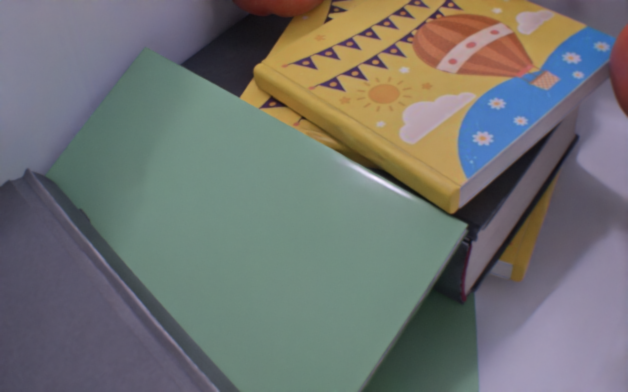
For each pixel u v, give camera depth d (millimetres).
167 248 358
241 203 355
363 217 330
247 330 325
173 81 404
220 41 483
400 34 401
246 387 313
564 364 361
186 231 358
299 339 315
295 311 321
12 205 329
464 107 345
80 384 272
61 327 288
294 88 378
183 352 273
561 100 338
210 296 339
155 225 366
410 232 320
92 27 396
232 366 320
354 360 303
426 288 307
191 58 472
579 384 352
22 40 357
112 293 295
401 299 308
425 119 343
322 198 342
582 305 386
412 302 306
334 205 338
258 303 329
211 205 360
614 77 336
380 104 357
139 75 415
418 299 306
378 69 379
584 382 353
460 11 410
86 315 289
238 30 490
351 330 309
